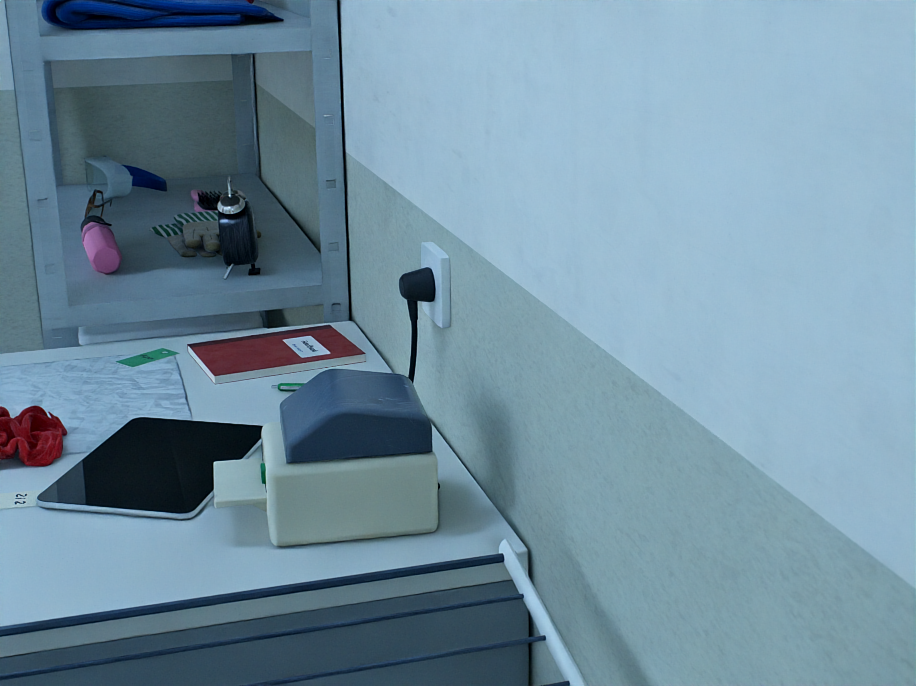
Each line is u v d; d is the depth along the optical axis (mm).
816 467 740
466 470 1437
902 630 674
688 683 938
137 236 2315
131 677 1175
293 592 1099
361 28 1760
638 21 911
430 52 1439
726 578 863
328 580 1106
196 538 1285
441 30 1388
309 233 2325
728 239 815
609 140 981
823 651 752
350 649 1230
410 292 1468
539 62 1110
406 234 1627
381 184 1734
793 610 781
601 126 993
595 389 1058
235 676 1204
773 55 742
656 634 986
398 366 1741
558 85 1072
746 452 819
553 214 1113
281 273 2058
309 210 2302
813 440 740
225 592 1180
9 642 1133
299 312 2526
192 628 1179
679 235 881
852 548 712
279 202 2640
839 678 738
